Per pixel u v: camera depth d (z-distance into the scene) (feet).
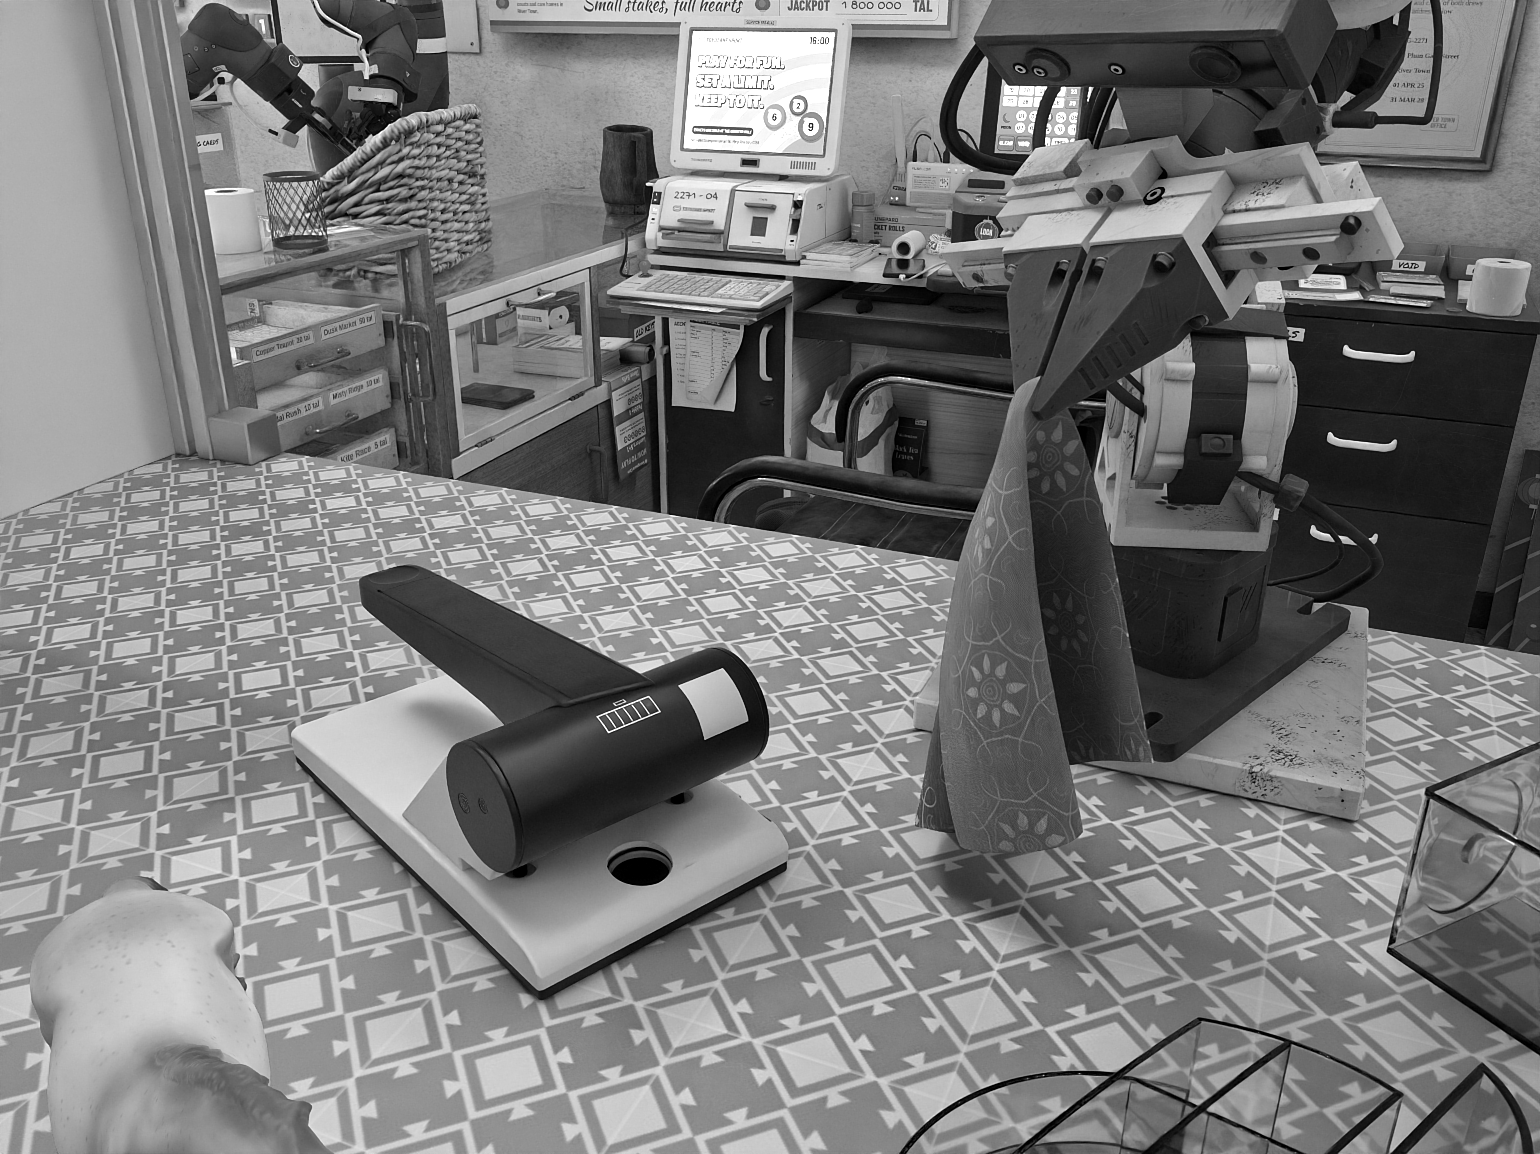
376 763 1.988
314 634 2.559
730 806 1.882
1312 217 1.390
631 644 2.523
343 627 2.588
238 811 2.003
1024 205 1.739
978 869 1.874
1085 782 2.082
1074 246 1.598
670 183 8.643
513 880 1.717
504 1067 1.526
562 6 9.985
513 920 1.652
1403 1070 1.524
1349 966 1.688
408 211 7.019
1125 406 2.090
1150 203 1.542
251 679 2.390
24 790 2.055
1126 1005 1.622
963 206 7.947
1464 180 8.263
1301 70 1.386
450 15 10.566
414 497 3.260
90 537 3.015
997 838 1.676
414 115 6.918
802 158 8.566
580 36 10.228
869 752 2.164
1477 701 2.325
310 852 1.908
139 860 1.889
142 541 2.994
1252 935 1.743
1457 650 2.506
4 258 3.017
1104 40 1.492
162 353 3.443
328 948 1.716
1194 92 1.546
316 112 8.164
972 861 1.891
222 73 11.683
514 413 7.685
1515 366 7.075
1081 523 1.641
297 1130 0.807
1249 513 2.199
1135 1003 1.625
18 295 3.064
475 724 2.094
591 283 8.240
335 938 1.734
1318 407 7.551
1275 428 2.012
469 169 7.662
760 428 8.949
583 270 8.140
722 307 8.076
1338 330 7.354
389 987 1.648
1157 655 2.213
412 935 1.740
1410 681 2.392
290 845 1.923
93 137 3.179
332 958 1.698
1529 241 8.247
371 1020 1.595
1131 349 1.529
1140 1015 1.606
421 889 1.829
